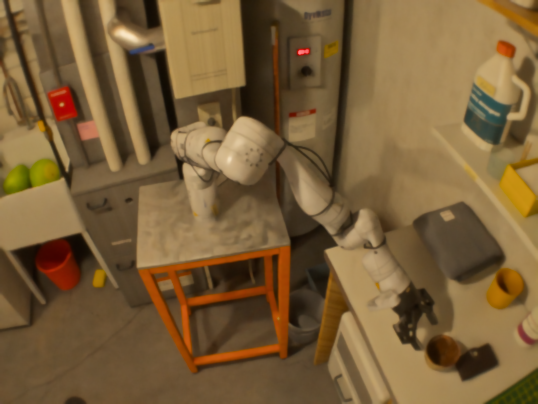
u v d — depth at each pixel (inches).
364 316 39.88
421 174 57.20
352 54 68.41
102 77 51.70
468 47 38.98
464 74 41.36
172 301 82.35
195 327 77.98
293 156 28.34
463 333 37.30
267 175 55.44
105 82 52.41
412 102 54.47
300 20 55.67
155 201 52.72
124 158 61.54
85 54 44.99
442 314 39.20
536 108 31.62
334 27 59.72
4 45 60.55
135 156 61.72
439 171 52.32
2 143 69.02
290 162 28.68
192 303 76.30
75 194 56.77
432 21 43.70
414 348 33.33
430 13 43.45
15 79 66.56
